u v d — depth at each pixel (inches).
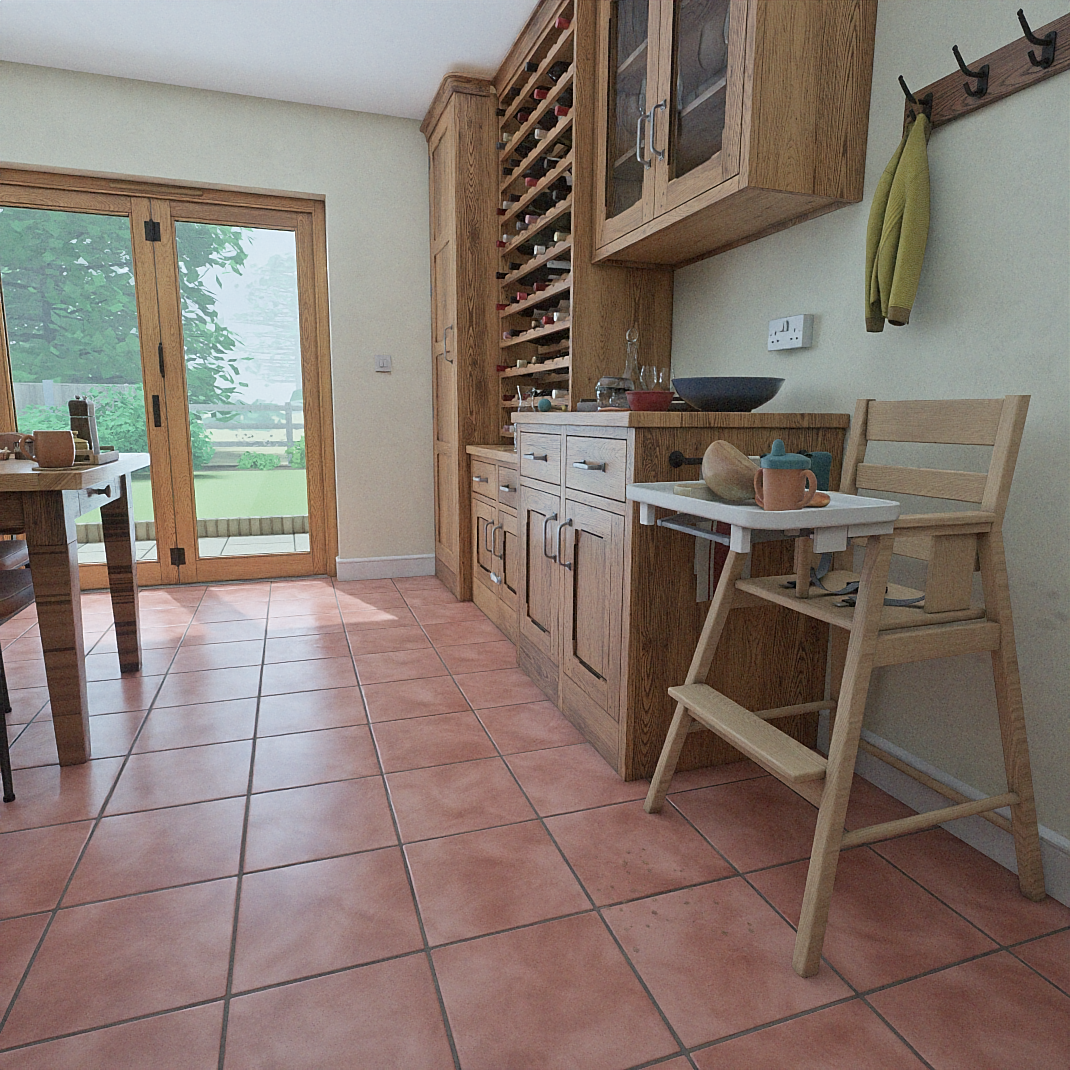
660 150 77.51
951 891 53.52
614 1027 41.39
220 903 51.65
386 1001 43.13
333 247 141.56
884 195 60.81
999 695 51.29
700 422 64.97
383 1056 39.43
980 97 55.13
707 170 69.25
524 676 97.12
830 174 66.03
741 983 44.67
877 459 67.50
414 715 84.19
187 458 143.24
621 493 66.78
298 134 136.38
